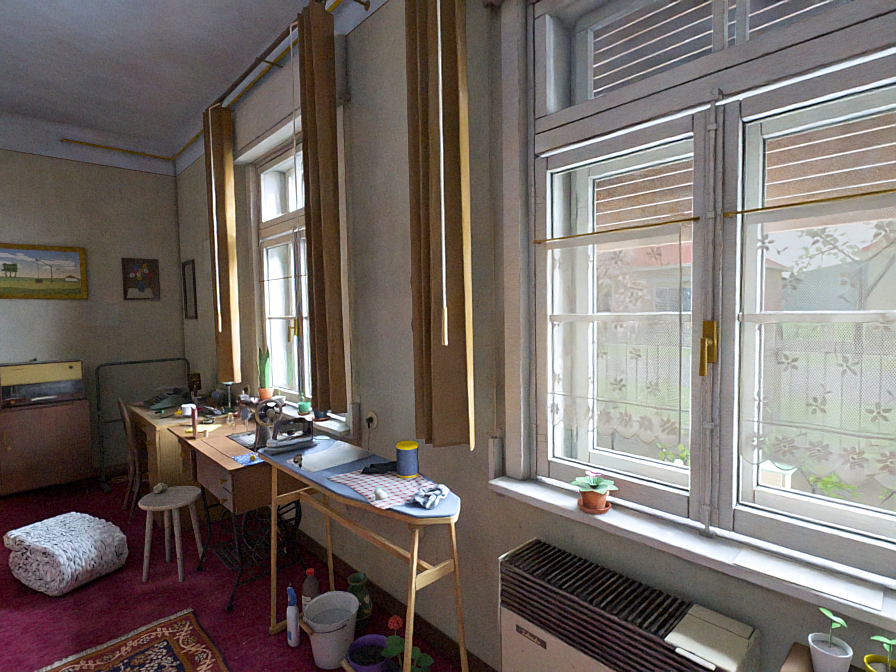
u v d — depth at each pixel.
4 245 3.904
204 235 4.196
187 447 2.709
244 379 3.664
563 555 1.488
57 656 2.092
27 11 2.607
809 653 1.002
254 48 3.011
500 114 1.687
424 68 1.582
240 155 3.201
